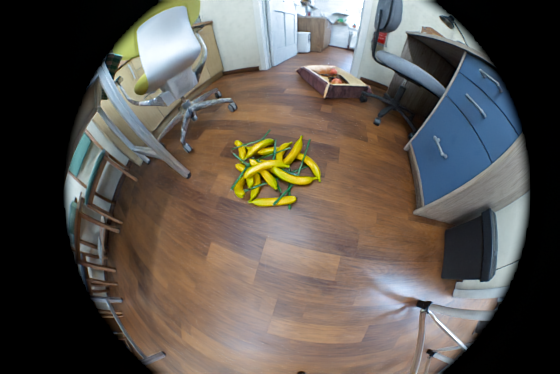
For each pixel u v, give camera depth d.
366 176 0.554
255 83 0.971
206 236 0.447
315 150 0.609
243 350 0.239
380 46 0.588
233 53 0.931
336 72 0.899
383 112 0.637
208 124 0.730
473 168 0.160
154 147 0.307
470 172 0.174
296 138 0.641
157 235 0.425
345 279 0.389
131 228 0.412
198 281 0.365
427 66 0.400
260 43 0.823
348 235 0.454
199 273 0.381
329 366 0.199
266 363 0.211
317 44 1.607
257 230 0.464
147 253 0.373
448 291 0.261
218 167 0.578
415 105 0.806
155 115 0.606
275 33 0.818
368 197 0.513
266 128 0.676
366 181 0.544
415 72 0.299
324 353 0.244
